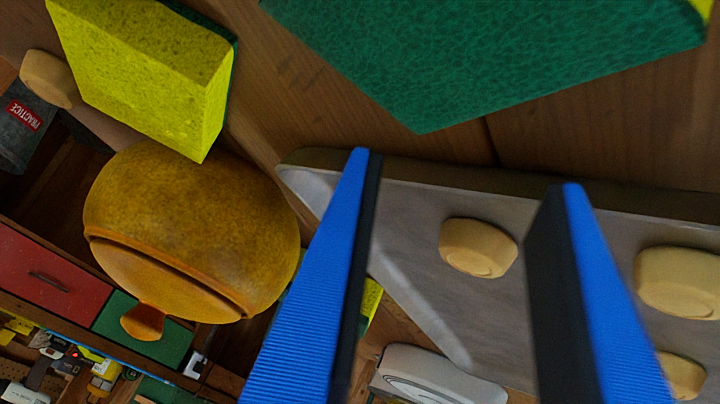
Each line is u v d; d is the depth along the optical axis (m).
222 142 0.296
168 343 2.070
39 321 1.634
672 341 0.271
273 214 0.285
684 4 0.098
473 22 0.118
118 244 0.272
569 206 0.071
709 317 0.200
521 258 0.259
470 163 0.214
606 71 0.115
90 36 0.193
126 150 0.288
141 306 0.293
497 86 0.132
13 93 1.727
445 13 0.119
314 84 0.210
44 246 1.641
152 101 0.223
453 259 0.252
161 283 0.270
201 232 0.262
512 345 0.389
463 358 0.463
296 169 0.244
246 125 0.266
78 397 2.638
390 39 0.133
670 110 0.150
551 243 0.069
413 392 0.563
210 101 0.210
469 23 0.118
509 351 0.405
